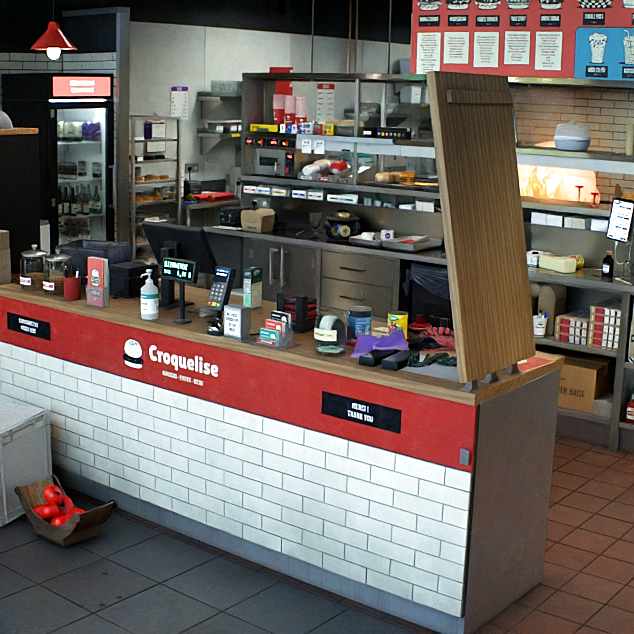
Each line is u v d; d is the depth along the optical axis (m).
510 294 3.450
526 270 3.544
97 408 4.495
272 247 6.752
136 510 4.504
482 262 3.311
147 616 3.626
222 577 3.953
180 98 9.170
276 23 10.020
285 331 4.069
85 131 7.861
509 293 3.445
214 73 9.463
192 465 4.165
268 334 3.832
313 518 3.797
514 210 3.489
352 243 6.394
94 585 3.841
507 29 5.881
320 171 6.965
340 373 3.602
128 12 7.666
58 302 4.542
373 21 11.253
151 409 4.269
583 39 5.602
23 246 5.197
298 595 3.825
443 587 3.474
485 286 3.322
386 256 6.195
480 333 3.290
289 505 3.862
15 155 5.071
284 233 6.835
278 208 7.149
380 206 6.632
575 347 5.520
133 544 4.216
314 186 6.924
